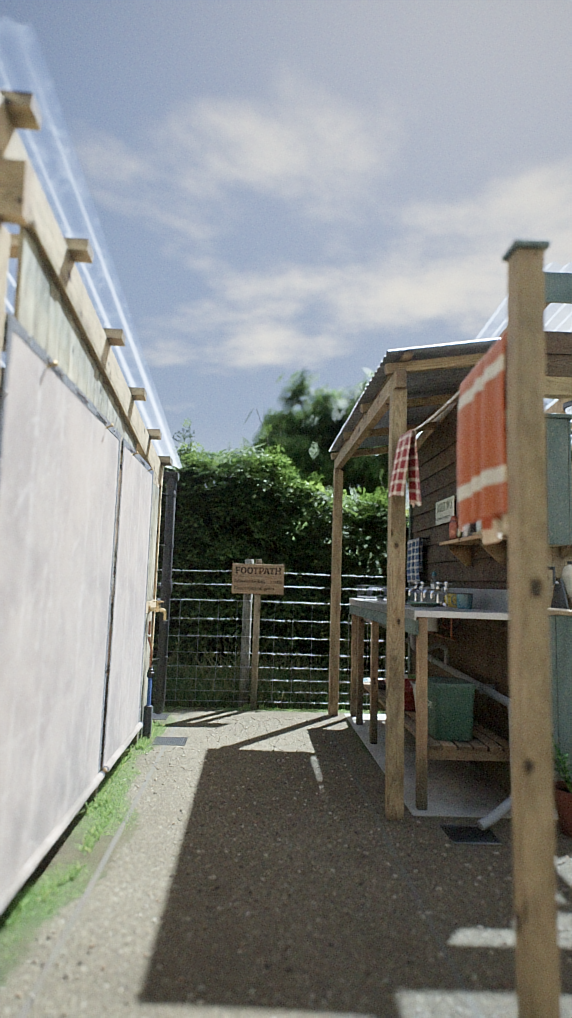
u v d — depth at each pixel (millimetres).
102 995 1622
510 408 1619
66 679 2337
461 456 1956
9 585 1758
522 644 1509
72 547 2341
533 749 1483
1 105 1632
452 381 3710
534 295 1609
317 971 1731
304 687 5780
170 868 2312
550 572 5246
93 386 2658
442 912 2070
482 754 3011
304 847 2524
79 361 2443
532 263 1619
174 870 2298
